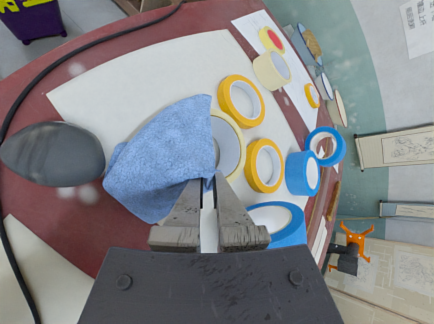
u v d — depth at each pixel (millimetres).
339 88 835
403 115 646
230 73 268
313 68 780
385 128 788
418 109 559
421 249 860
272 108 335
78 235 125
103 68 147
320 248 479
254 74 311
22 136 79
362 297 1012
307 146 409
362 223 1565
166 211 160
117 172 118
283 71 330
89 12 667
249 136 279
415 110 575
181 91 208
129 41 165
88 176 114
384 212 1246
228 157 216
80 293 113
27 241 93
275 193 313
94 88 142
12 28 360
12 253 81
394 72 539
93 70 141
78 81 131
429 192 791
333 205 522
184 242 66
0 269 73
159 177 116
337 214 1944
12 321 69
